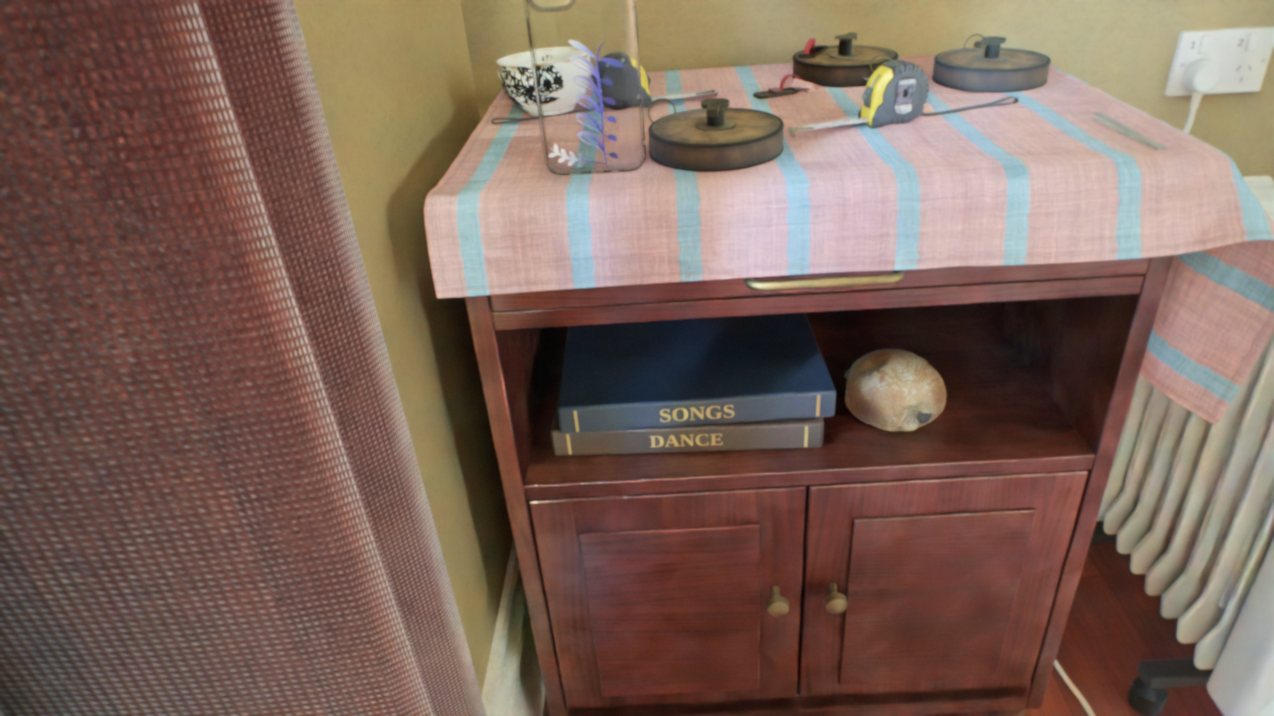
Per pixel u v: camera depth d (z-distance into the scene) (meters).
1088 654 1.156
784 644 0.910
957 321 1.011
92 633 0.138
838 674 0.939
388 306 0.657
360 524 0.133
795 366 0.824
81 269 0.104
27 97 0.093
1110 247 0.620
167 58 0.094
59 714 0.149
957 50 0.886
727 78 0.926
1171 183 0.610
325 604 0.139
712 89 0.886
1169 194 0.610
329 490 0.128
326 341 0.191
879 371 0.823
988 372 0.910
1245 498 0.919
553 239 0.625
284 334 0.114
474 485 0.897
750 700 0.961
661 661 0.916
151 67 0.094
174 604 0.135
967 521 0.814
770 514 0.810
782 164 0.657
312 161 0.174
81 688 0.145
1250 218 0.587
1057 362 0.847
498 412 0.742
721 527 0.814
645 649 0.905
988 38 0.834
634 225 0.621
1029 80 0.804
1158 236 0.613
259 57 0.160
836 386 0.904
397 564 0.229
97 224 0.102
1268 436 0.876
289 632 0.140
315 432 0.123
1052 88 0.810
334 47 0.575
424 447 0.729
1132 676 1.121
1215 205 0.600
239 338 0.112
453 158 0.885
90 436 0.117
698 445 0.811
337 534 0.132
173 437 0.118
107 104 0.095
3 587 0.132
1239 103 1.028
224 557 0.131
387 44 0.688
